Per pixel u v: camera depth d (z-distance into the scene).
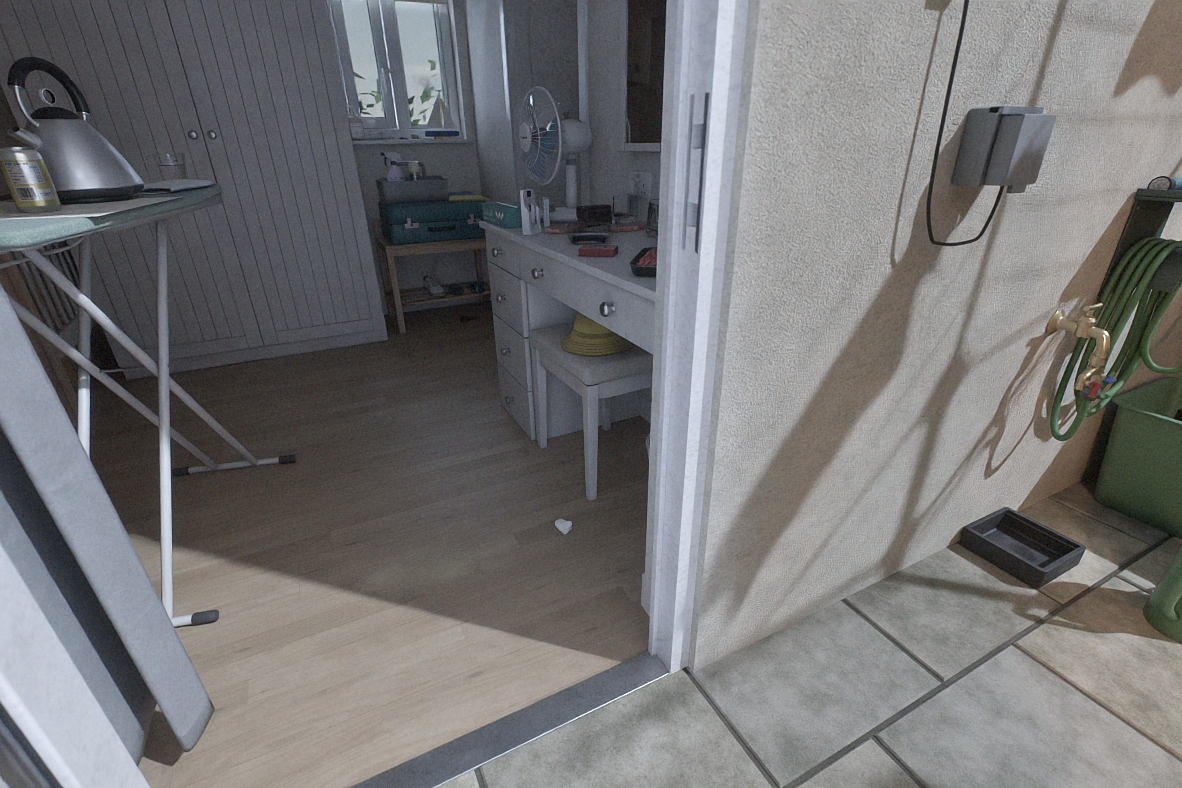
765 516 1.062
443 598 1.358
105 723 0.629
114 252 2.404
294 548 1.530
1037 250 1.140
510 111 2.803
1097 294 1.339
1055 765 0.985
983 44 0.845
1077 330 1.246
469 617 1.303
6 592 0.516
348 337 3.011
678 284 0.842
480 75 3.124
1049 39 0.909
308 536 1.576
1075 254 1.217
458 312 3.609
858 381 1.032
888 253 0.931
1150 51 1.052
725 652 1.189
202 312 2.636
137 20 2.166
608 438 2.074
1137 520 1.604
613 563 1.464
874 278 0.939
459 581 1.409
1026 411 1.409
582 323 1.602
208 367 2.761
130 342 1.280
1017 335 1.238
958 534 1.511
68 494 0.733
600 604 1.335
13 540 0.736
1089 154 1.092
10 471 0.762
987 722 1.058
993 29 0.843
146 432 2.153
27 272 2.007
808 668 1.169
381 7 3.049
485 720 1.071
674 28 0.796
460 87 3.303
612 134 2.010
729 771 0.981
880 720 1.065
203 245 2.542
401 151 3.275
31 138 1.143
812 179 0.794
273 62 2.402
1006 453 1.451
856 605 1.325
